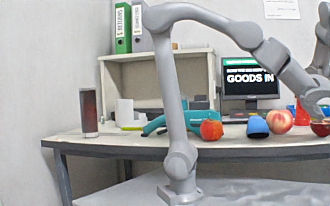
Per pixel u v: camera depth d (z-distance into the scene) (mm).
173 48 1270
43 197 882
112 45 1518
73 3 1117
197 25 1384
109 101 1345
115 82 1418
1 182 676
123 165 1557
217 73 1378
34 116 883
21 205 751
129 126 1081
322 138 676
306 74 573
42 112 930
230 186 690
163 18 590
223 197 622
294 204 522
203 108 837
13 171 744
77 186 1127
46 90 958
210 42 1374
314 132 695
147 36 1294
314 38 1223
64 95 1077
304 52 1247
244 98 1215
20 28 790
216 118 831
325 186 579
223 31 584
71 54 1127
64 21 1060
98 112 1364
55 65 1014
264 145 676
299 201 531
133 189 703
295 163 1299
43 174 904
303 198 542
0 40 696
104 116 1308
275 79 1191
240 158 719
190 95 1405
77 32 1168
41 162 902
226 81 1244
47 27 947
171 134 622
